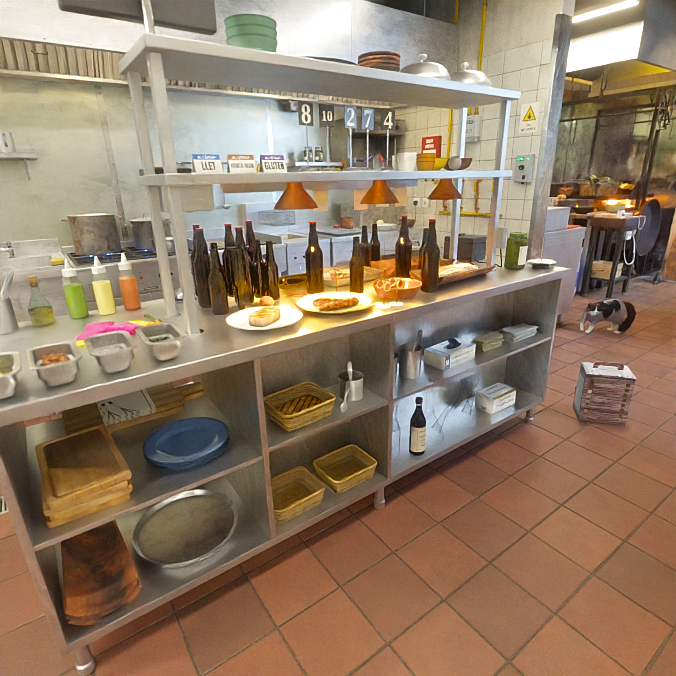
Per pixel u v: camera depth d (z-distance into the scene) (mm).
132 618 1268
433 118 3929
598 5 3767
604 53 4266
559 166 6500
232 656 1306
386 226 3917
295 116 3888
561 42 2973
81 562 1365
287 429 1479
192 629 1386
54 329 1431
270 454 1722
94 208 3181
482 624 1380
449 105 2017
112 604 1240
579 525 1761
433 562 1608
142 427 1571
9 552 1694
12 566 1631
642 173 5270
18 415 942
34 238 3019
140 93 1302
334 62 1346
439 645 1321
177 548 1464
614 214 4709
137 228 3113
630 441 2310
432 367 1965
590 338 3771
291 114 3861
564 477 2044
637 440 2313
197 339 1308
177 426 1499
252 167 1359
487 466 2136
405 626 1380
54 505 1096
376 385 1719
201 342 1283
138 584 1272
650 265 5951
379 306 1586
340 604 1457
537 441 2327
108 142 3119
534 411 2624
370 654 1301
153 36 1054
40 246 3036
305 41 2802
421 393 2180
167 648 1330
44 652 1326
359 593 1495
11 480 1008
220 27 2493
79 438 1365
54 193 3018
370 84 1534
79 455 1279
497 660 1276
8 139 2669
